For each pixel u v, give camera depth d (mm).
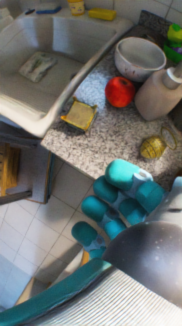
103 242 89
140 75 227
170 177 286
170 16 186
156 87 176
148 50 233
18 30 369
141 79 241
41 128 296
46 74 594
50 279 1216
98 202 95
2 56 426
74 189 1179
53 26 354
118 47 205
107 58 286
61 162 1180
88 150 293
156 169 287
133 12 238
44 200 1018
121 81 229
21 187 1024
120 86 223
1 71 494
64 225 1190
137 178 72
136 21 276
